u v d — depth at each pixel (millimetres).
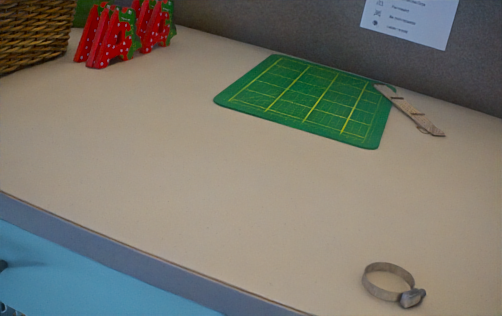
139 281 483
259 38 1036
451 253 521
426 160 710
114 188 513
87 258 494
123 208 488
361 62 992
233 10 1033
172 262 437
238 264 449
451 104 951
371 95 894
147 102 706
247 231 494
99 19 796
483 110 951
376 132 754
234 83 820
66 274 510
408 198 607
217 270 437
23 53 711
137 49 883
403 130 790
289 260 467
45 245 506
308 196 570
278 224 513
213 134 658
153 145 605
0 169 501
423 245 526
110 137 602
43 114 621
